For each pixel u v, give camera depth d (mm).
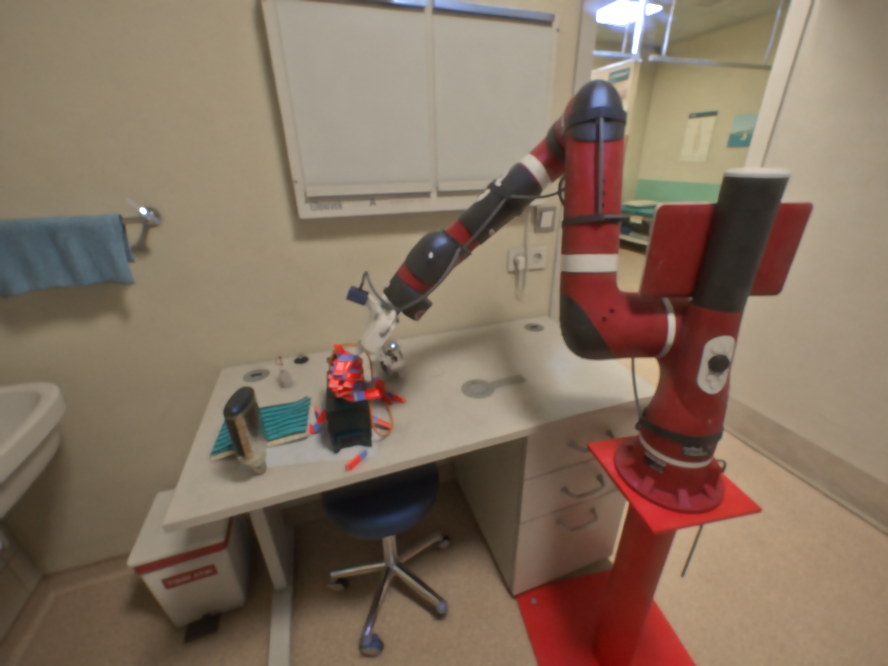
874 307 1391
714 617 1206
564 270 720
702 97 4978
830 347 1533
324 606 1248
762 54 4277
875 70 1299
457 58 1033
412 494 1025
